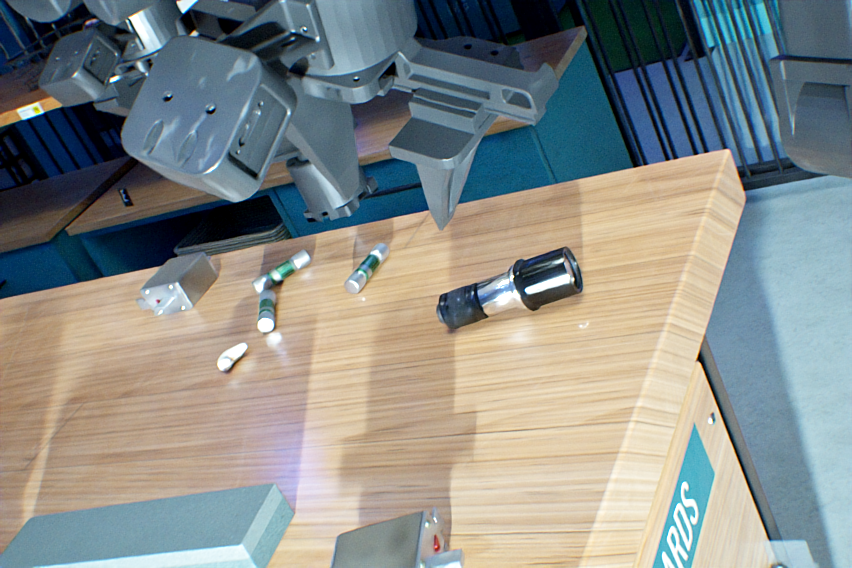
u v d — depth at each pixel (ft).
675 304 2.231
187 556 2.072
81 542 2.249
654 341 2.146
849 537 5.605
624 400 2.031
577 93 7.679
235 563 2.042
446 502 2.000
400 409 2.326
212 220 9.540
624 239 2.529
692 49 8.326
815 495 5.933
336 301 2.893
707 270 2.423
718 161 2.653
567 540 1.788
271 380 2.677
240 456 2.440
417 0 8.702
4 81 9.854
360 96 1.384
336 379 2.547
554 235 2.689
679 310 2.241
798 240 8.032
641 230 2.531
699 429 2.589
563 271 2.339
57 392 3.164
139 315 3.396
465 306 2.440
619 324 2.247
